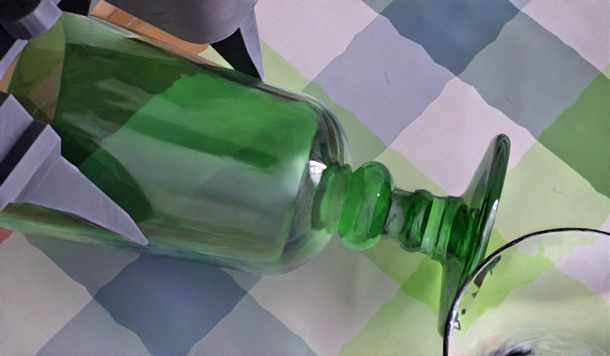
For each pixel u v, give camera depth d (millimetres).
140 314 522
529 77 559
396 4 569
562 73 560
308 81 556
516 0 571
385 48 562
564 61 562
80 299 523
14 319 520
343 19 566
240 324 521
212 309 523
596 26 567
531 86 558
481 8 569
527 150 548
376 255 532
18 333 518
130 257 529
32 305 522
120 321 521
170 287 526
